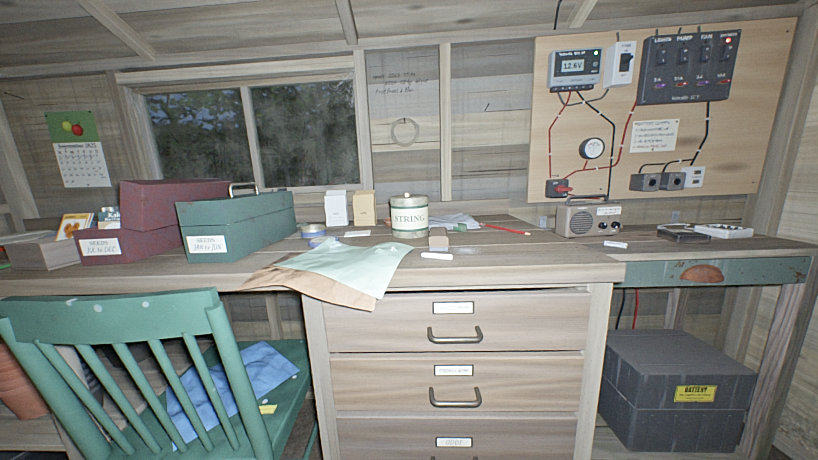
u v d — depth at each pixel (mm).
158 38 884
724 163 889
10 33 856
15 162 1046
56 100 1005
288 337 1171
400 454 546
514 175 980
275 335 1129
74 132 1026
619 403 826
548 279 447
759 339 961
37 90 1000
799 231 851
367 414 536
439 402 472
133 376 451
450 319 476
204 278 479
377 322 485
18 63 966
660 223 990
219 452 538
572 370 485
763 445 747
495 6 808
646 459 778
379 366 504
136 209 546
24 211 1066
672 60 810
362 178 1024
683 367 755
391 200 678
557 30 843
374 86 938
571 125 888
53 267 555
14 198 1040
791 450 862
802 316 663
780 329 694
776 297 911
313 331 512
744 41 814
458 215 888
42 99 1006
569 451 523
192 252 544
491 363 491
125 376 857
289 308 1142
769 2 815
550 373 489
